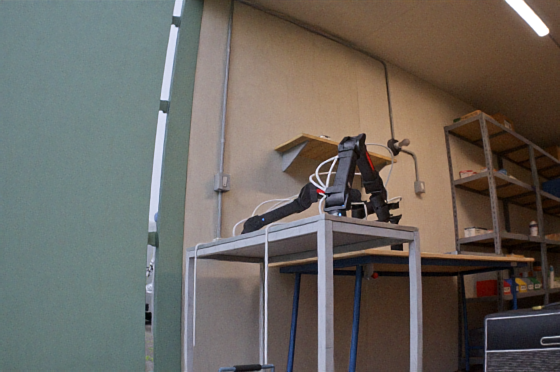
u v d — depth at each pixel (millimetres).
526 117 4035
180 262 1919
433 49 2991
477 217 3475
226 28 2378
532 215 4253
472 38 2800
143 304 1751
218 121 2211
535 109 3834
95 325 1639
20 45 1763
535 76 3215
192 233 1992
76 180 1756
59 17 1881
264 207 2255
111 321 1673
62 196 1713
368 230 1217
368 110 2917
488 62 3092
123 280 1741
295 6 2583
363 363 2398
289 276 2245
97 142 1837
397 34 2840
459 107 3715
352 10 2606
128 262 1771
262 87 2429
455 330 2981
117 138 1882
